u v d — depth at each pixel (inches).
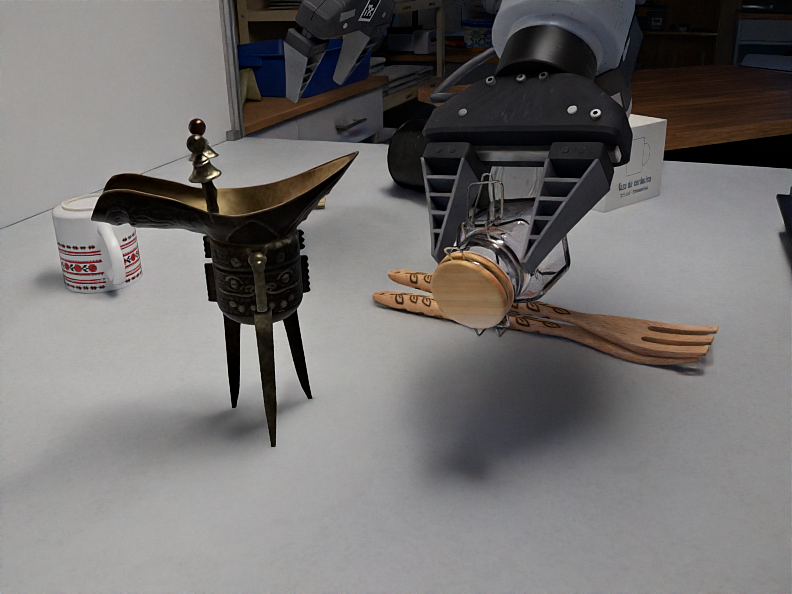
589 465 19.65
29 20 39.51
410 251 34.75
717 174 46.22
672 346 24.23
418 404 22.62
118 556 16.90
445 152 19.44
